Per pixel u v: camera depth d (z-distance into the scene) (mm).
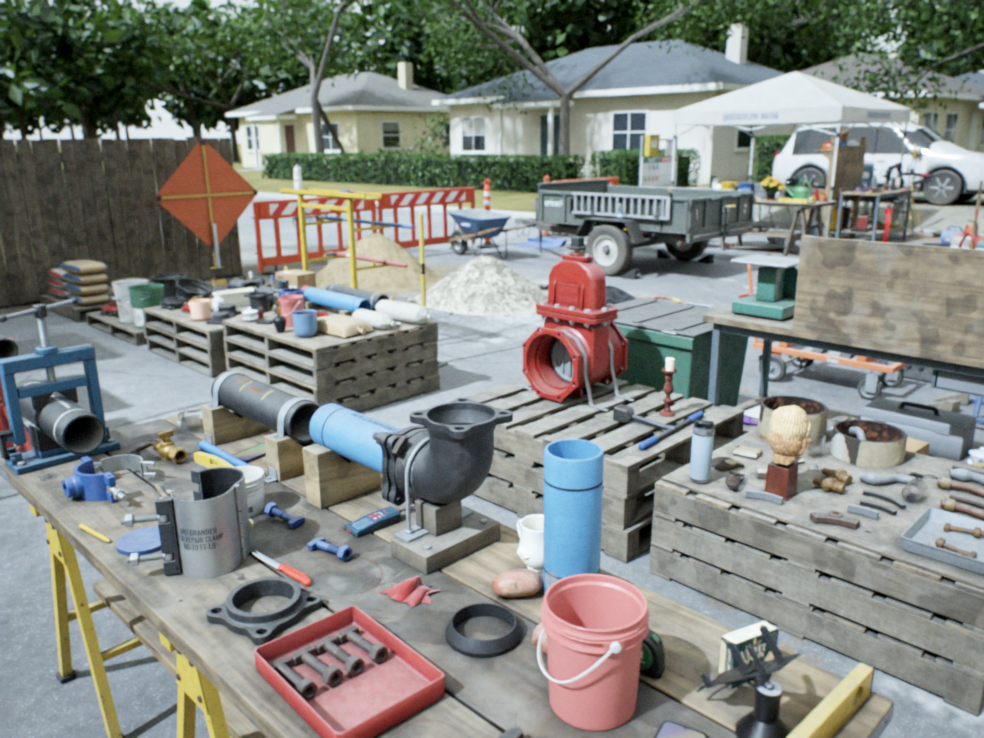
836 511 2827
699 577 3133
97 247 9249
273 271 10690
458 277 8715
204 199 9294
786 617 2889
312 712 1308
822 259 3623
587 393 3992
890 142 17207
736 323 3993
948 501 2866
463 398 1883
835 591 2729
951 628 2480
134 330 7151
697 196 11192
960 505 2856
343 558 1845
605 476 3368
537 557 1771
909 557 2570
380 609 1666
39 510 2198
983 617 2406
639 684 1429
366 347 5231
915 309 3385
